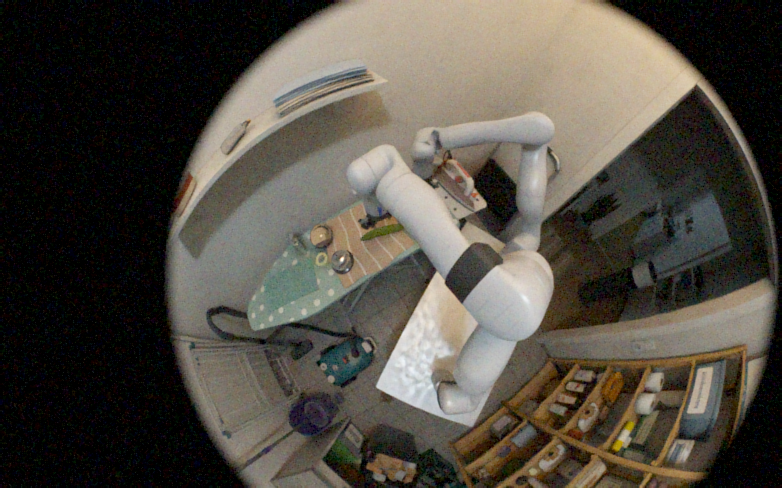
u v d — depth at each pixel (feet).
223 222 0.737
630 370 3.061
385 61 0.845
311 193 1.755
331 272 2.065
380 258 2.314
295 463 1.255
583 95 1.432
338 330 4.241
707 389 0.811
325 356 3.401
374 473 2.150
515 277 0.635
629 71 0.676
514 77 1.742
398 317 4.856
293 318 1.731
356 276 2.159
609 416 2.952
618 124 1.372
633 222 10.916
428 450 3.879
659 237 7.448
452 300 2.827
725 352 0.789
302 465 1.200
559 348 5.096
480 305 0.696
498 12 0.519
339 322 4.308
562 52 1.064
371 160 0.817
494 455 3.096
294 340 3.673
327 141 1.324
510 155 3.109
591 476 1.319
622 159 4.904
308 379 3.514
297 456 1.586
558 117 1.959
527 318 0.626
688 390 1.142
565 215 7.944
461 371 1.093
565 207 8.133
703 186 6.315
